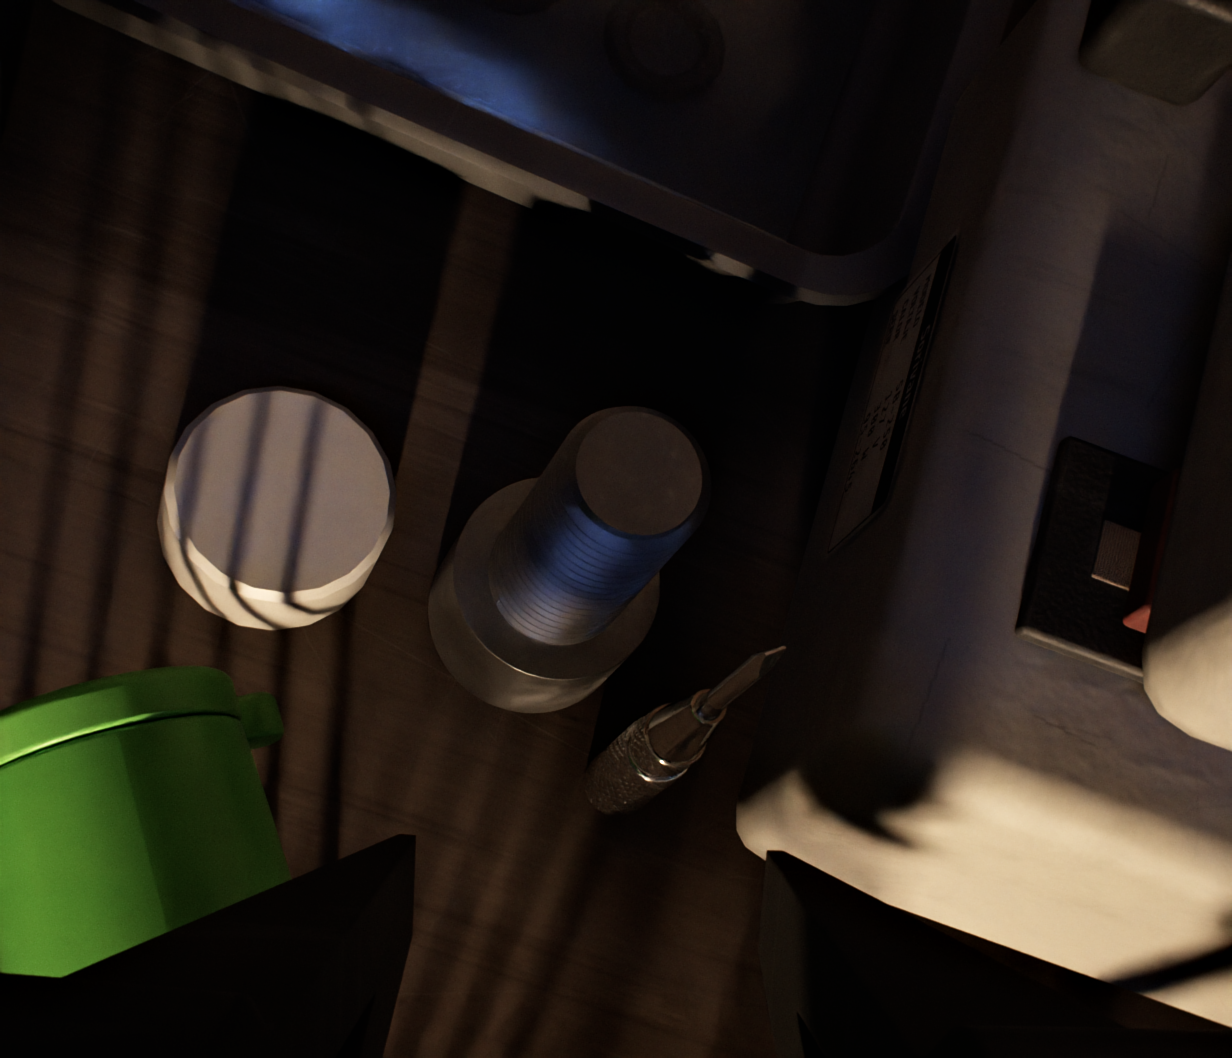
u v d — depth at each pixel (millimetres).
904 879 330
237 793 249
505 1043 338
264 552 335
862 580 318
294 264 366
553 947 344
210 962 177
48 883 241
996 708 296
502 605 335
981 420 309
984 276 318
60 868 241
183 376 356
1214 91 332
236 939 183
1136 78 324
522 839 348
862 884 339
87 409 351
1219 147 330
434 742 349
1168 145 328
